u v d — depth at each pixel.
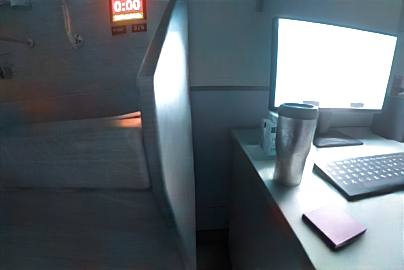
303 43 0.521
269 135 0.491
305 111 0.309
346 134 0.715
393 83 0.789
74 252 0.193
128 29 0.519
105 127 0.112
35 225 0.172
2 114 0.555
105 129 0.111
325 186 0.370
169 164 0.147
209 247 1.045
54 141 0.108
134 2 0.485
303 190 0.363
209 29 0.667
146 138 0.113
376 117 0.725
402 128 0.595
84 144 0.111
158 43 0.128
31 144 0.107
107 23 0.505
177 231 0.186
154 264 0.213
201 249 1.032
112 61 0.552
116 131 0.110
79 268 0.206
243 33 0.680
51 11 0.469
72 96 0.569
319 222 0.262
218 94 0.769
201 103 0.778
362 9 0.652
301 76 0.562
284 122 0.339
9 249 0.189
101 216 0.155
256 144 0.620
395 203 0.293
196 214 1.004
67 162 0.114
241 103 0.790
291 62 0.543
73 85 0.567
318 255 0.217
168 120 0.151
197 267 0.915
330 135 0.666
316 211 0.286
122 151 0.114
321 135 0.667
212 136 0.837
